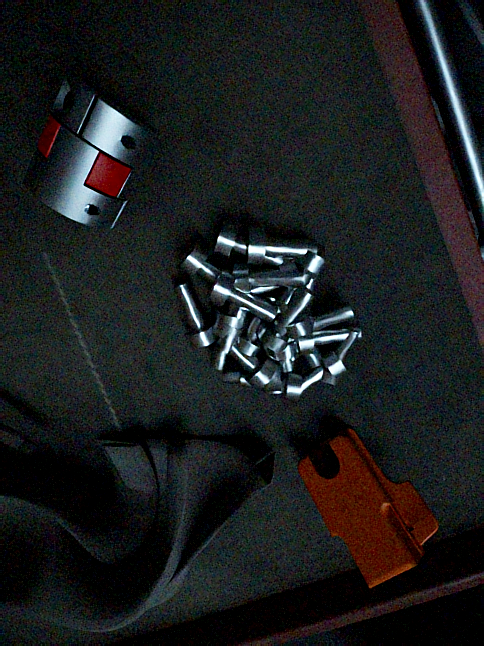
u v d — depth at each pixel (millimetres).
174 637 225
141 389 155
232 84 108
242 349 129
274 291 125
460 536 188
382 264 130
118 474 166
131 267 133
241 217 125
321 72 107
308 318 121
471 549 179
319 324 126
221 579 210
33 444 145
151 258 131
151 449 158
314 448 162
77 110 86
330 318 125
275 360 134
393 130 112
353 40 103
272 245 113
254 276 119
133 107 112
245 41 104
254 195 122
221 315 124
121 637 241
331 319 125
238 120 112
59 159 91
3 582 151
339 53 104
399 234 125
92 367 151
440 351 144
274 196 122
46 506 145
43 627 240
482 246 183
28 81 109
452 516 183
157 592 128
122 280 135
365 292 135
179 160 118
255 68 107
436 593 175
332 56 105
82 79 109
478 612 305
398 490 138
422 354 145
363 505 129
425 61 154
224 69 107
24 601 134
